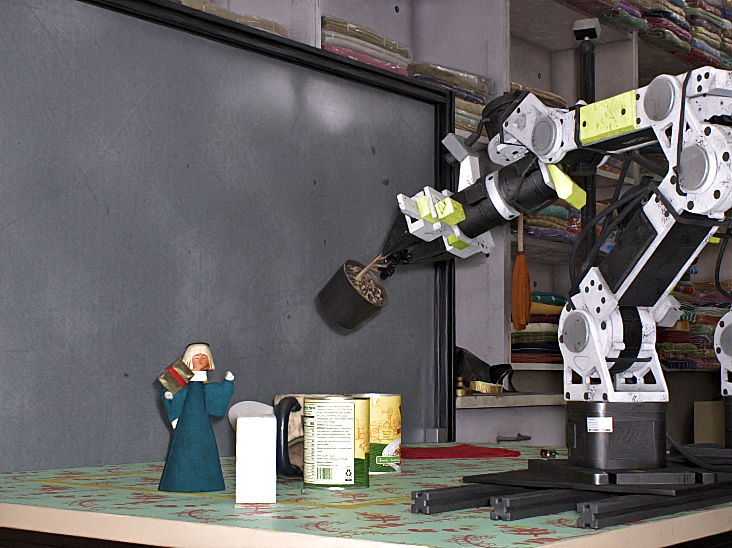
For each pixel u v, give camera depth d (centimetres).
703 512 122.5
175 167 191.8
